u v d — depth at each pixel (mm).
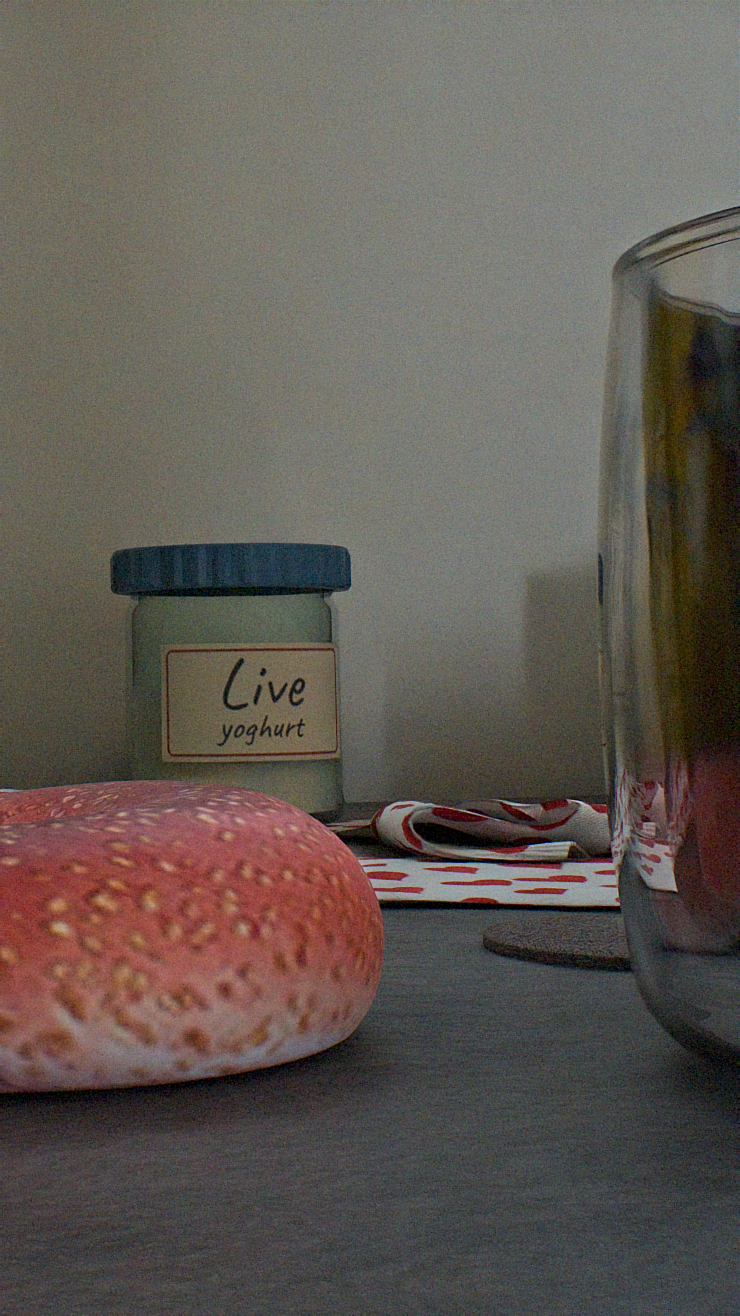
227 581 589
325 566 602
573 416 762
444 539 742
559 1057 233
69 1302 144
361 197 744
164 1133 196
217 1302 143
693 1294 145
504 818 488
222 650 590
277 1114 204
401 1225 163
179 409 716
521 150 766
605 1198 171
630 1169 180
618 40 782
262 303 729
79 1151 189
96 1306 143
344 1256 154
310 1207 168
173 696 593
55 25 715
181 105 726
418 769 730
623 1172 179
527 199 765
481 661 741
